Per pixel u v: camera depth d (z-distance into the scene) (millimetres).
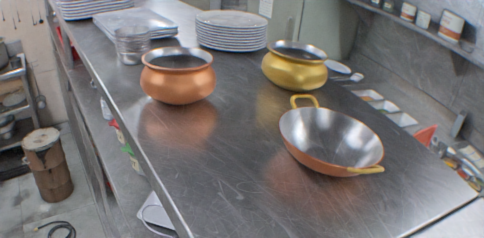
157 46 808
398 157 484
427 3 1720
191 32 895
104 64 731
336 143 490
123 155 1063
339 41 2555
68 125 3505
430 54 1919
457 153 1741
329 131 497
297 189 430
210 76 544
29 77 3039
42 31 2757
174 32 836
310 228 384
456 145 1806
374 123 554
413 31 1967
